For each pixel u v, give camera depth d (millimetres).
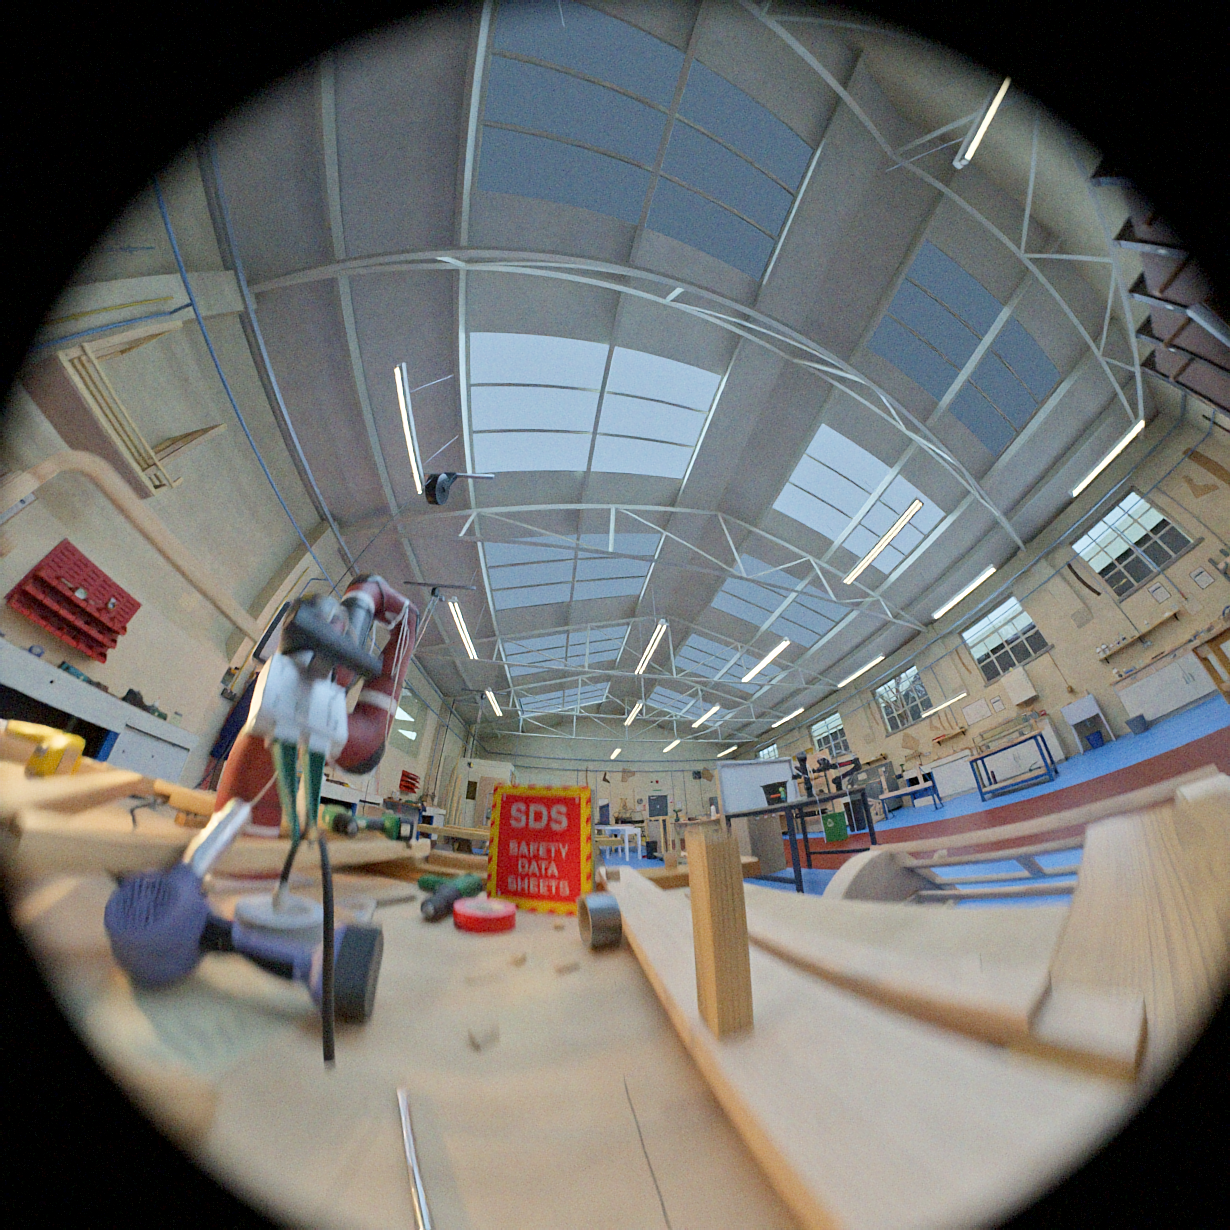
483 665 7142
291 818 128
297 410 1538
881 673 6880
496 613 5772
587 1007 185
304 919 151
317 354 1259
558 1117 58
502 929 362
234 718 1379
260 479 1532
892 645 6471
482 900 436
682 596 7341
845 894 819
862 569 3318
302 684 214
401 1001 132
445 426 2602
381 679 595
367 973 110
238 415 842
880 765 6413
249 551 1634
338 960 105
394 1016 110
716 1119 56
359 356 1501
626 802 11464
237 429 1071
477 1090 67
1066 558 2356
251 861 156
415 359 1831
